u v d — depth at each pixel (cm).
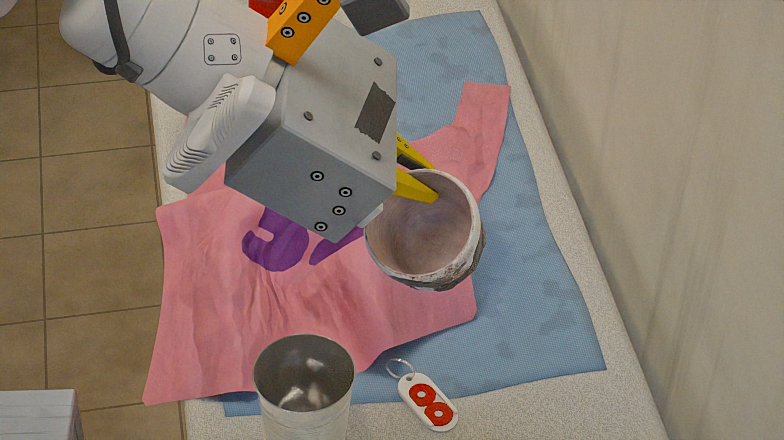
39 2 305.3
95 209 262.3
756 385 107.1
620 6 127.9
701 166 112.9
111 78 288.3
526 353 124.8
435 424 118.9
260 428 118.9
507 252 133.2
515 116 146.9
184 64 85.3
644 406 121.2
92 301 246.7
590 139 141.4
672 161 119.3
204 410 120.1
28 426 117.1
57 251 254.8
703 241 114.4
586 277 131.4
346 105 90.1
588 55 139.0
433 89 149.5
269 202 89.3
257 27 87.5
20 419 117.5
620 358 124.8
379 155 89.0
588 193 144.2
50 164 270.5
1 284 249.1
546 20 152.3
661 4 117.7
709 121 110.2
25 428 116.9
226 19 86.2
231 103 82.8
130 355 238.6
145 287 249.2
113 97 284.3
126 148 274.0
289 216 90.1
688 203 116.7
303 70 89.2
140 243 256.6
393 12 79.0
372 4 78.6
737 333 109.6
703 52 109.9
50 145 274.1
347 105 90.2
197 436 118.3
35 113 280.5
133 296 247.7
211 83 86.1
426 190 95.4
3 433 116.5
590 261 132.8
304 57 90.1
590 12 136.8
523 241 134.2
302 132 85.6
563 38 146.7
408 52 153.6
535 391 122.1
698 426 120.4
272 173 87.6
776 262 100.9
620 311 138.2
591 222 144.3
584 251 133.7
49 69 289.9
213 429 118.7
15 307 245.5
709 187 111.8
